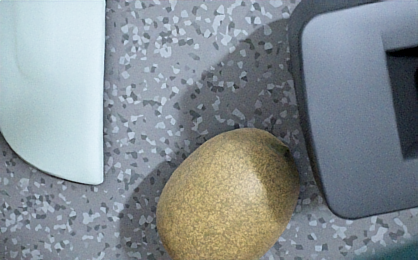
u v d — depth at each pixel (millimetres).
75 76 228
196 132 227
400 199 152
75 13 224
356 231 216
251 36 214
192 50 221
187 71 223
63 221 250
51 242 254
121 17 227
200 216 180
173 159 231
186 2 219
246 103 219
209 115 224
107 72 232
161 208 194
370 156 150
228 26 216
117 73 231
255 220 180
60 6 224
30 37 228
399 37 148
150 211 238
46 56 228
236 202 178
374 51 147
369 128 149
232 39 216
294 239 223
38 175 249
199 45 220
